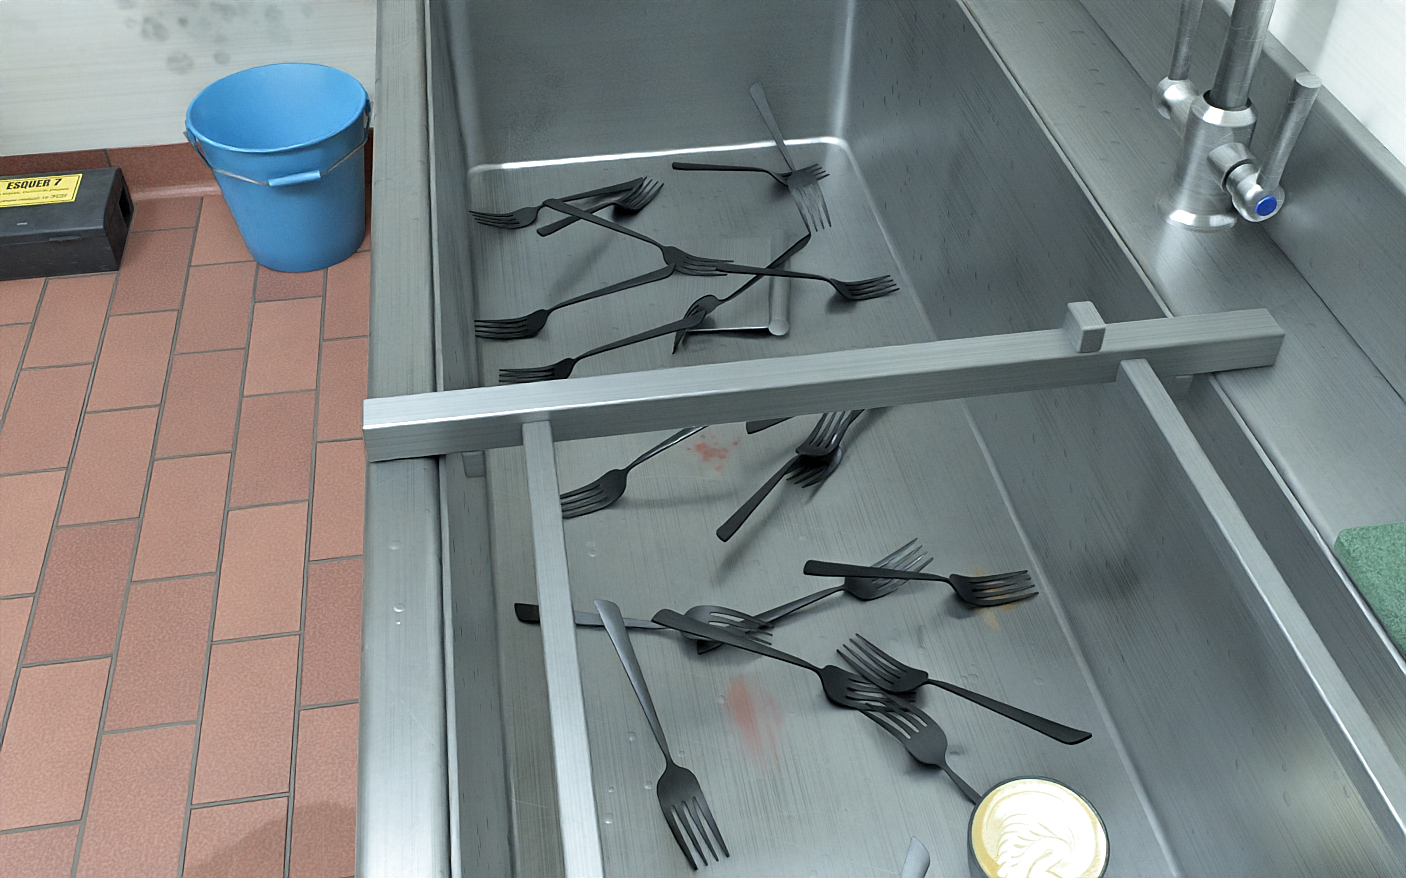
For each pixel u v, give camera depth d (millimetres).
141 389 2119
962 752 975
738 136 1568
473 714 741
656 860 912
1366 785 590
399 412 743
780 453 1201
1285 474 749
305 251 2309
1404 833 567
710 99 1532
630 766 966
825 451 1184
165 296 2293
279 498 1948
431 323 847
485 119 1504
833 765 967
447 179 1129
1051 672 1027
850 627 1058
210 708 1683
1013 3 1165
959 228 1224
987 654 1039
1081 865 845
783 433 1220
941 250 1280
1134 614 941
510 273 1394
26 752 1635
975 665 1032
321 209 2261
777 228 1454
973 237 1190
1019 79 1071
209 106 2286
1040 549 1103
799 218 1468
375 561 698
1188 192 908
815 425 1227
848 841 923
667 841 923
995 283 1147
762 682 1019
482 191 1505
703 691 1013
